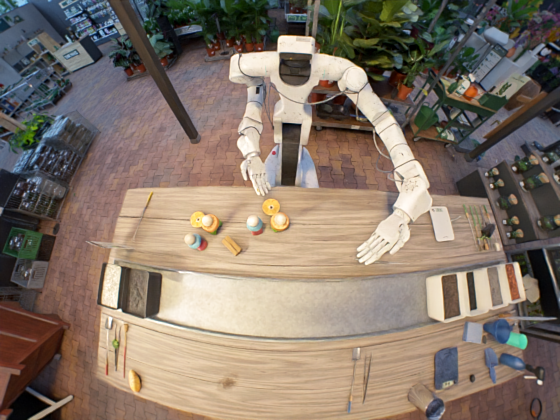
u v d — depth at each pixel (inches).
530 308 37.84
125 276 24.82
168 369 22.79
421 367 21.25
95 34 187.80
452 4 83.75
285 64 21.70
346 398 20.64
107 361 22.08
